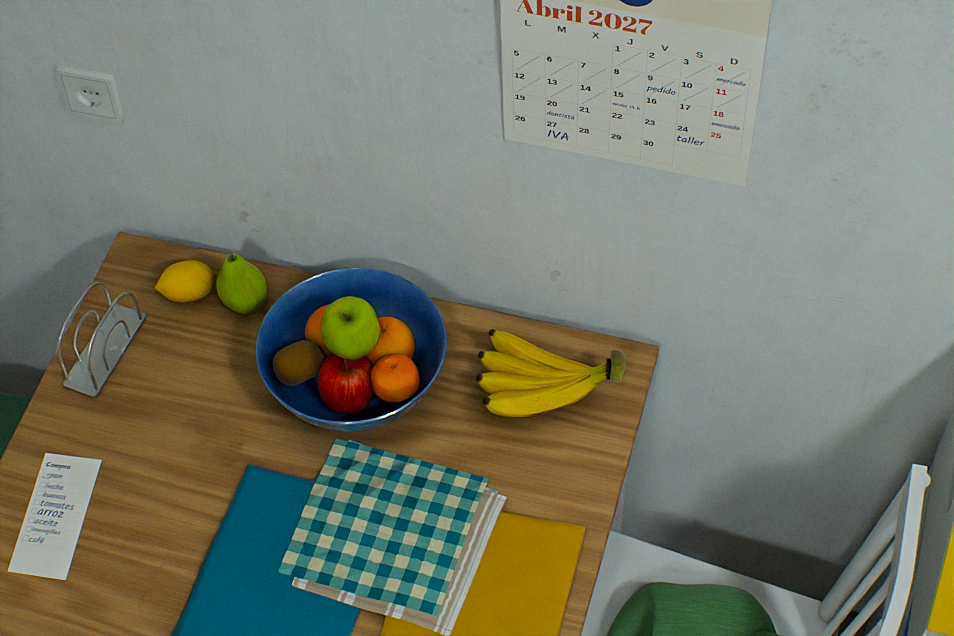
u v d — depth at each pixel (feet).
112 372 7.133
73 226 7.892
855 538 8.169
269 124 6.856
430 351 7.035
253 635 6.340
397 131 6.667
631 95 6.097
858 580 6.990
